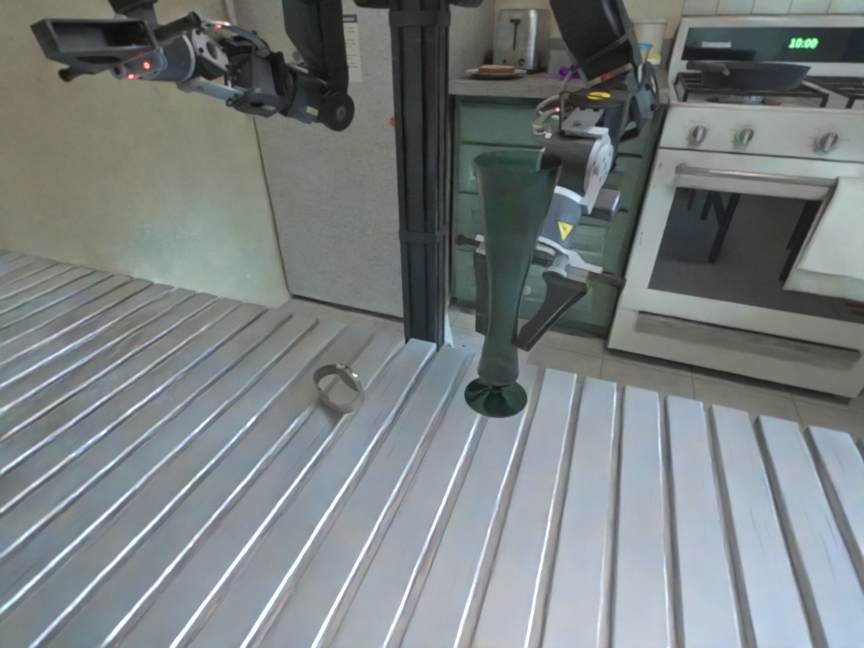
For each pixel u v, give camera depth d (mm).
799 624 309
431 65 584
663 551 353
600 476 411
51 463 428
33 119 1073
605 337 1850
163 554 353
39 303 674
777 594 326
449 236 1858
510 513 381
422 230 712
